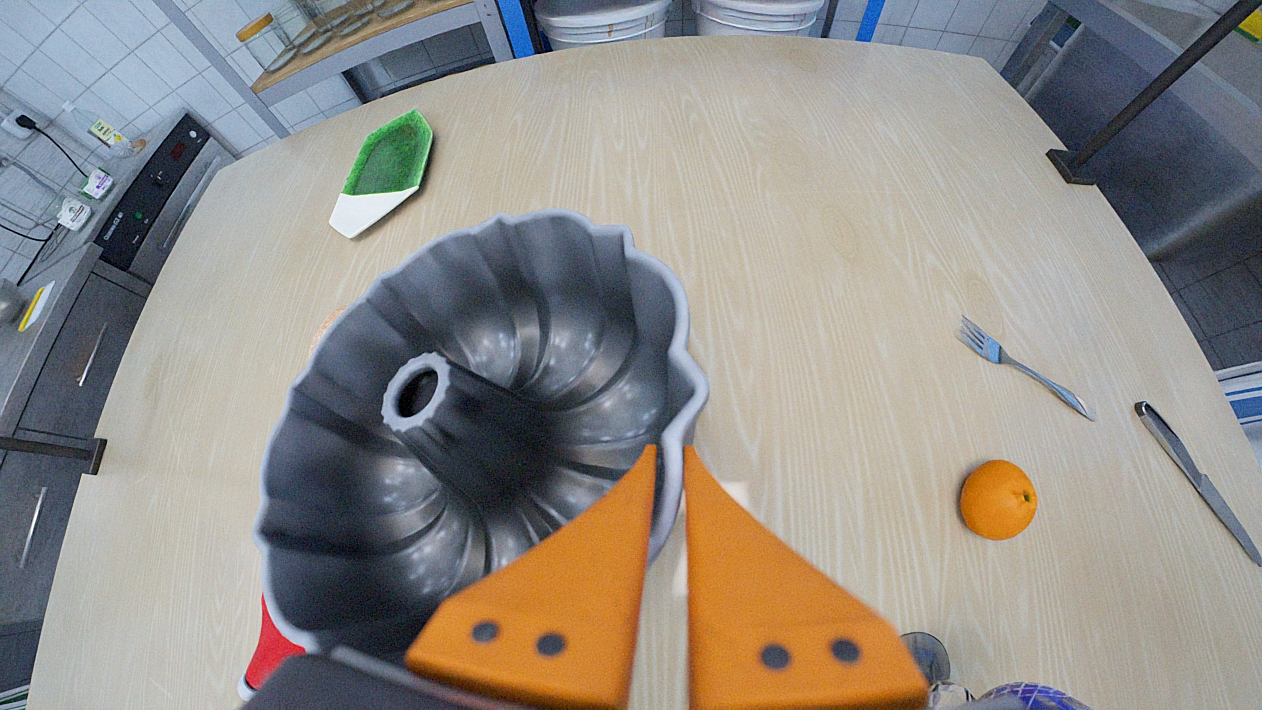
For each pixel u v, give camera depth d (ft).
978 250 0.981
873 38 2.804
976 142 1.171
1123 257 0.885
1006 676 0.542
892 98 1.309
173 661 0.748
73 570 0.908
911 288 0.963
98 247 1.757
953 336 0.891
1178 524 0.553
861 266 1.010
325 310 1.203
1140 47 0.973
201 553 0.897
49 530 1.310
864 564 0.722
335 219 1.310
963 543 0.690
